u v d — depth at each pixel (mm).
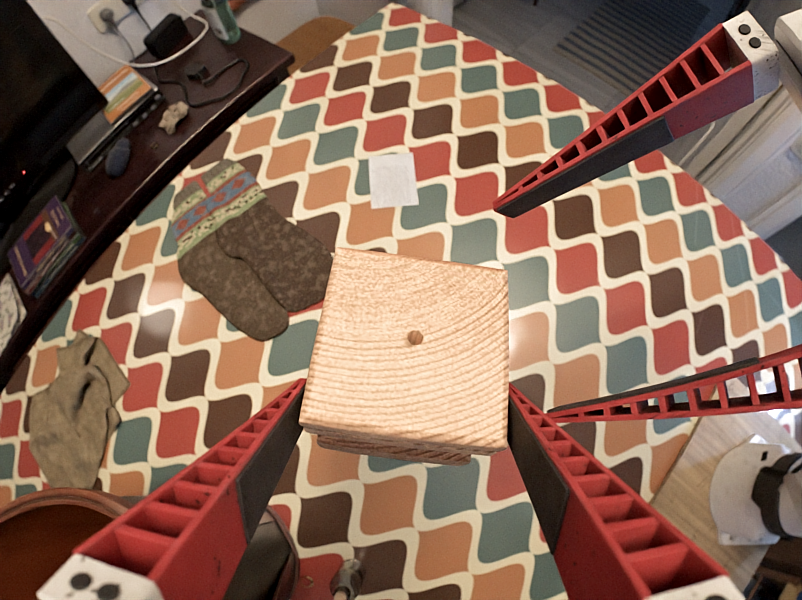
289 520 521
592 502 78
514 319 585
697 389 112
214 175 695
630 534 68
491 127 693
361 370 149
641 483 492
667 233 605
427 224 642
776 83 92
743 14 84
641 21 2000
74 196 809
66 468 552
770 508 336
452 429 139
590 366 553
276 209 673
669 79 113
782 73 84
